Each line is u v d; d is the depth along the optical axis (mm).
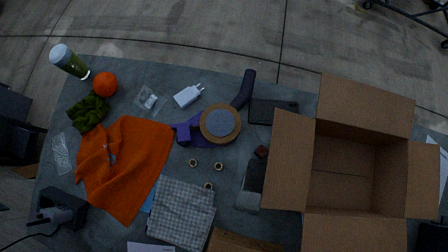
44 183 524
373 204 498
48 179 528
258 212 517
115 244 493
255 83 592
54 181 527
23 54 1665
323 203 515
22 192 788
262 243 470
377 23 1733
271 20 1695
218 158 547
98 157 512
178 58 1606
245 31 1664
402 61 1638
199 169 541
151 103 563
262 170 540
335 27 1696
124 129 561
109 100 582
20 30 1749
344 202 515
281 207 369
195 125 560
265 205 361
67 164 539
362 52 1642
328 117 415
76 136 558
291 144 394
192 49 1624
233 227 509
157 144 551
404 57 1650
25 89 1569
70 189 523
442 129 1488
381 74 1597
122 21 1706
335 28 1694
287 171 383
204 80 594
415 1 1863
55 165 535
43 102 1536
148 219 503
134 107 577
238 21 1688
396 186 424
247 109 575
